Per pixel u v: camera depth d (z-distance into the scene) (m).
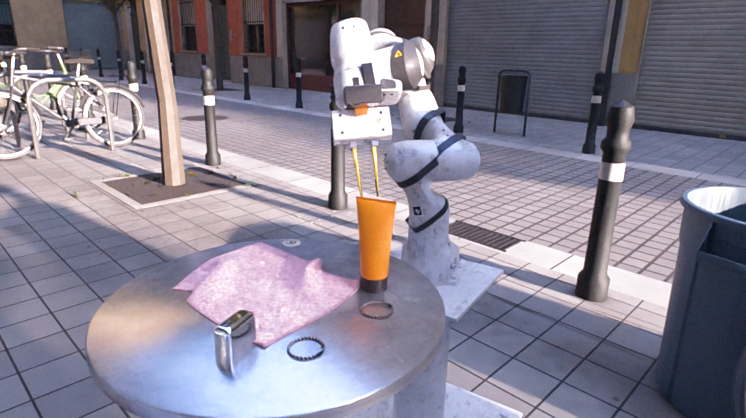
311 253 1.087
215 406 0.620
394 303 0.881
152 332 0.777
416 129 1.347
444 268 1.341
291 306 0.855
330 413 0.626
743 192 1.780
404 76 1.025
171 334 0.772
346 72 0.950
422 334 0.787
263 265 1.014
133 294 0.893
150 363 0.701
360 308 0.855
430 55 1.394
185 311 0.840
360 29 0.979
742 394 1.342
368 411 1.625
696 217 1.556
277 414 0.609
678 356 1.659
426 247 1.323
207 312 0.831
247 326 0.711
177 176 4.213
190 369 0.690
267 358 0.718
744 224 1.395
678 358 1.660
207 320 0.814
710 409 1.578
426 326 0.810
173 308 0.848
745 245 1.413
